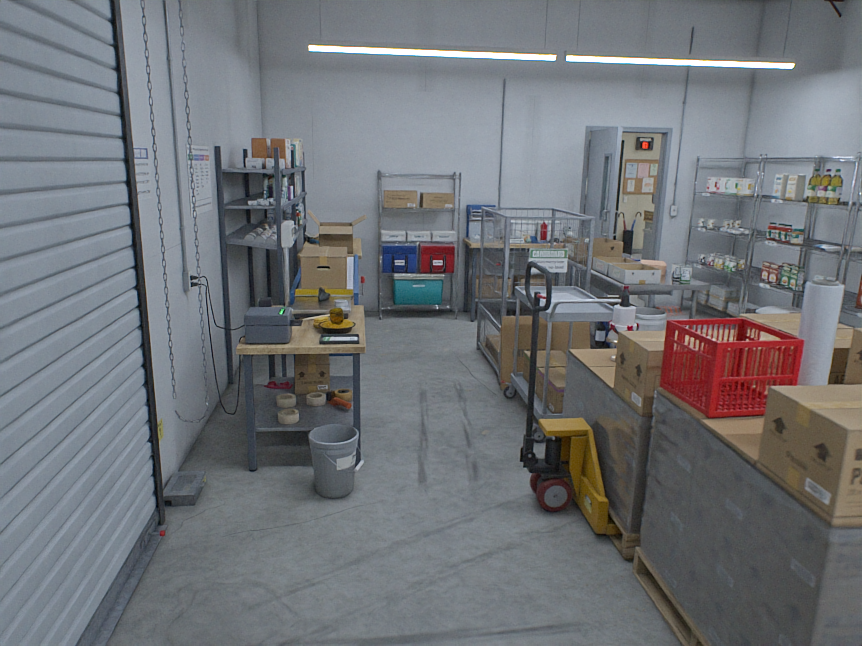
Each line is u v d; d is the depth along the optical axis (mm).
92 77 2369
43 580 1996
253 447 3616
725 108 7515
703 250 7896
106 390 2470
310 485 3507
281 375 5279
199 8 4243
